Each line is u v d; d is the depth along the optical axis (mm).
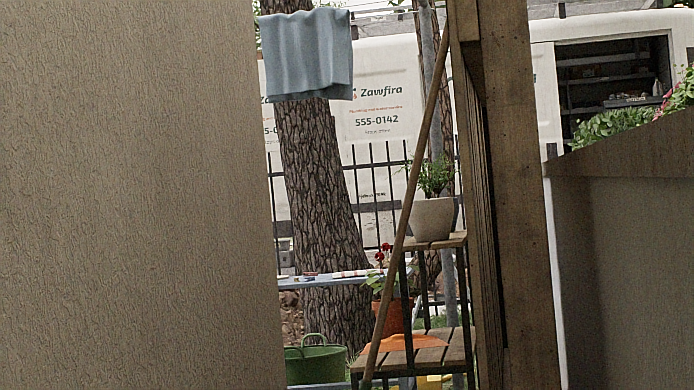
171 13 2393
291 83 4846
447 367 3511
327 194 6375
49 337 1625
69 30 1808
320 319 6405
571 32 12626
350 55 4858
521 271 2147
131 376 1950
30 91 1637
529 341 2148
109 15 2004
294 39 4852
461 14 2148
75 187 1774
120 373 1898
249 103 3060
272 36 4858
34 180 1623
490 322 2735
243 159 2931
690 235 1007
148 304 2074
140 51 2161
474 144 2734
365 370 3282
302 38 4840
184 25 2485
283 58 4850
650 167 1116
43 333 1606
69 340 1696
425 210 3609
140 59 2156
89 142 1852
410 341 3524
